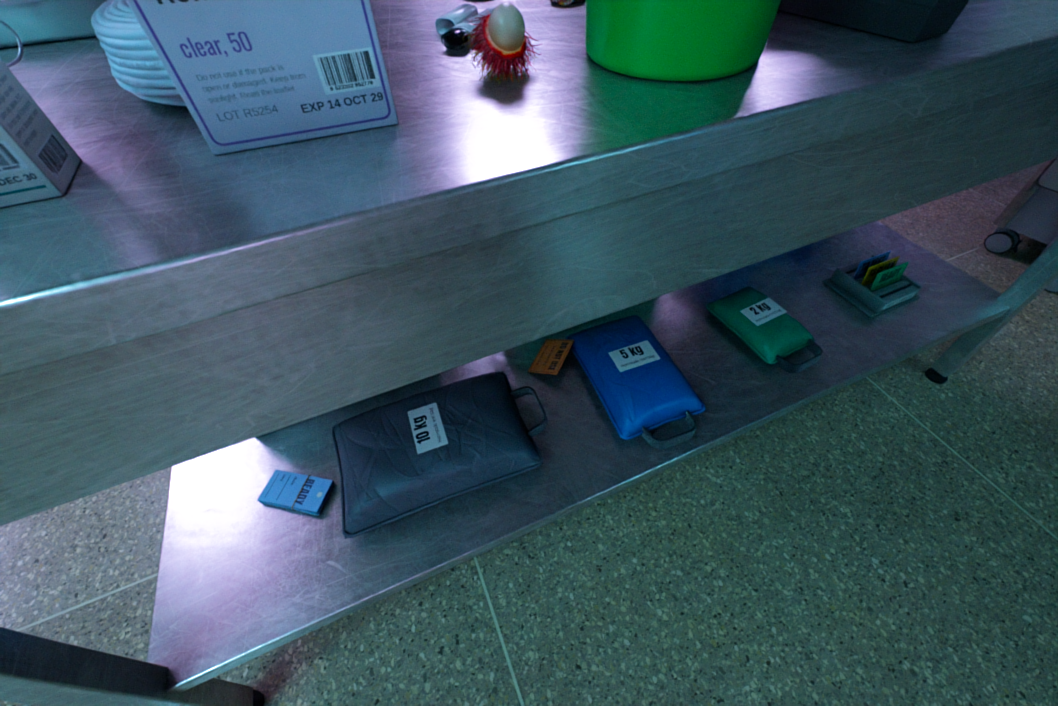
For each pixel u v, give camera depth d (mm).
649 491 1045
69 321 224
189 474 818
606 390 852
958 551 938
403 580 689
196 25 252
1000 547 941
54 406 272
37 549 1010
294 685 830
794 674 814
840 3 420
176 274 229
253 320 285
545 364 933
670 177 317
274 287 254
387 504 707
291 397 340
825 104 329
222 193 266
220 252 231
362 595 677
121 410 291
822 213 457
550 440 838
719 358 949
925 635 846
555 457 815
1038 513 983
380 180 269
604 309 420
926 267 1113
